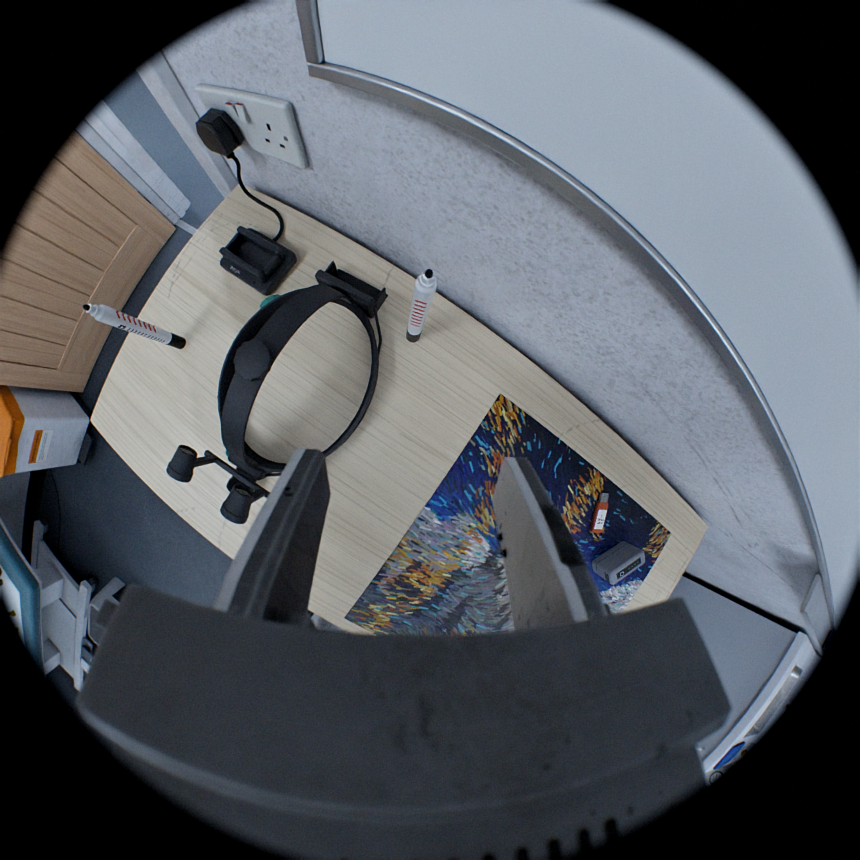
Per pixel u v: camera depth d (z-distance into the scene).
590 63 0.060
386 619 0.340
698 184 0.078
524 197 0.166
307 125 0.184
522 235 0.201
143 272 0.984
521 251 0.219
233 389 0.212
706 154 0.064
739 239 0.083
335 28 0.079
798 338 0.089
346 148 0.198
